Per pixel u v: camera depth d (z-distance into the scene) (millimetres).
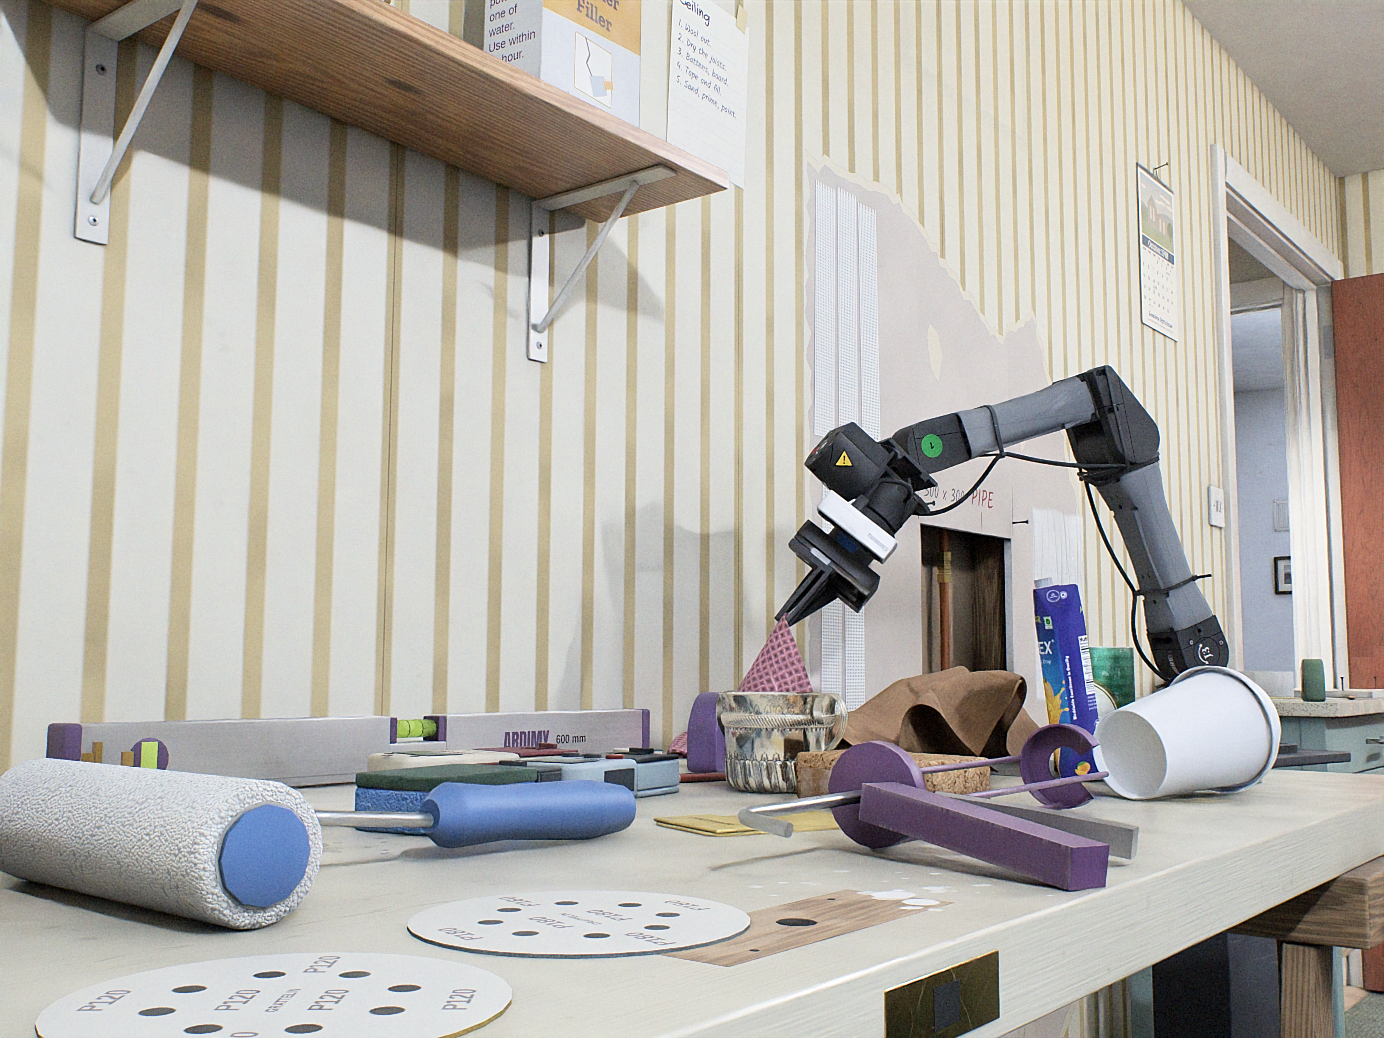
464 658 1252
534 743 1217
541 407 1352
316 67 1062
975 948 476
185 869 463
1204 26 3167
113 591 989
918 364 1974
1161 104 2897
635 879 594
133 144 1023
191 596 1038
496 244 1317
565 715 1252
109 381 997
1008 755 1306
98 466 986
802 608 1439
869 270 1880
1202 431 2979
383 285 1204
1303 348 4047
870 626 1823
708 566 1551
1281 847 774
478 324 1291
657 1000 379
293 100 1124
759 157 1683
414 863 639
